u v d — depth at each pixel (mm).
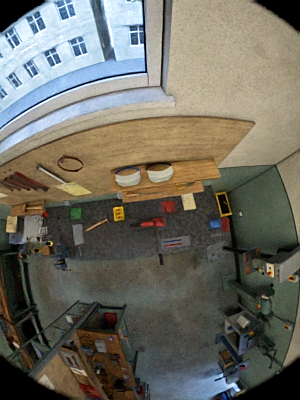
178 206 1354
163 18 122
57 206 1388
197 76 257
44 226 1292
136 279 1867
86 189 955
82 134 407
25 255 1100
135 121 405
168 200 1377
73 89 300
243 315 1242
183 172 710
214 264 1901
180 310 1643
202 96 330
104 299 1727
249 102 326
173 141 548
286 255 650
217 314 1548
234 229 1957
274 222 1067
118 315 1489
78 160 528
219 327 1393
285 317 535
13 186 607
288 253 663
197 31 125
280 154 751
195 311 1616
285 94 234
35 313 1352
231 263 1880
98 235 1268
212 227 1265
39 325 1313
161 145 569
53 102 307
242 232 1725
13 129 321
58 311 1547
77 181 786
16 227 1313
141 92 336
